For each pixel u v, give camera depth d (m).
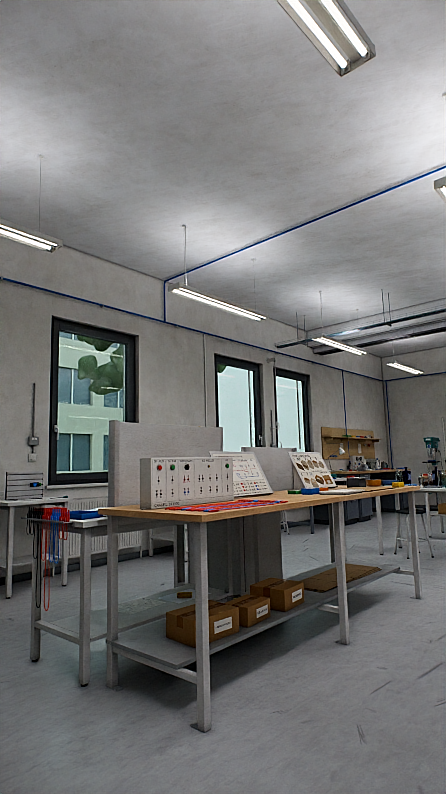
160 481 2.399
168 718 2.057
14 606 3.835
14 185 4.322
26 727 2.016
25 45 2.906
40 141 3.755
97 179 4.267
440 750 1.777
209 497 2.647
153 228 5.166
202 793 1.578
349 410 10.295
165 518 2.147
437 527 7.688
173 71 3.126
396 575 4.525
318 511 8.560
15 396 4.883
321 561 5.268
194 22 2.786
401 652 2.698
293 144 3.872
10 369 4.875
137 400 6.084
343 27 2.011
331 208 4.860
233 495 2.797
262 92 3.323
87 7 2.678
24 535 4.796
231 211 4.865
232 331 7.616
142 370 6.159
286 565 5.109
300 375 9.112
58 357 5.347
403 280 6.848
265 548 3.573
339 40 2.103
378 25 2.837
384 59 3.078
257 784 1.615
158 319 6.463
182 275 6.452
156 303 6.468
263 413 8.025
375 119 3.615
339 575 2.893
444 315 7.624
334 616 3.364
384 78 3.231
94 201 4.615
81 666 2.389
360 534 7.166
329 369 9.836
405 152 4.011
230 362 7.573
